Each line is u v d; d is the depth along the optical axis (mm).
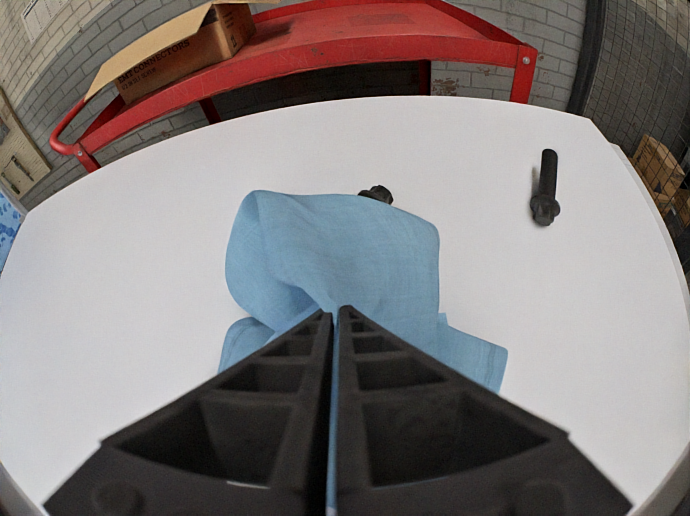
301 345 58
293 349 58
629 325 127
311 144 263
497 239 183
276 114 307
